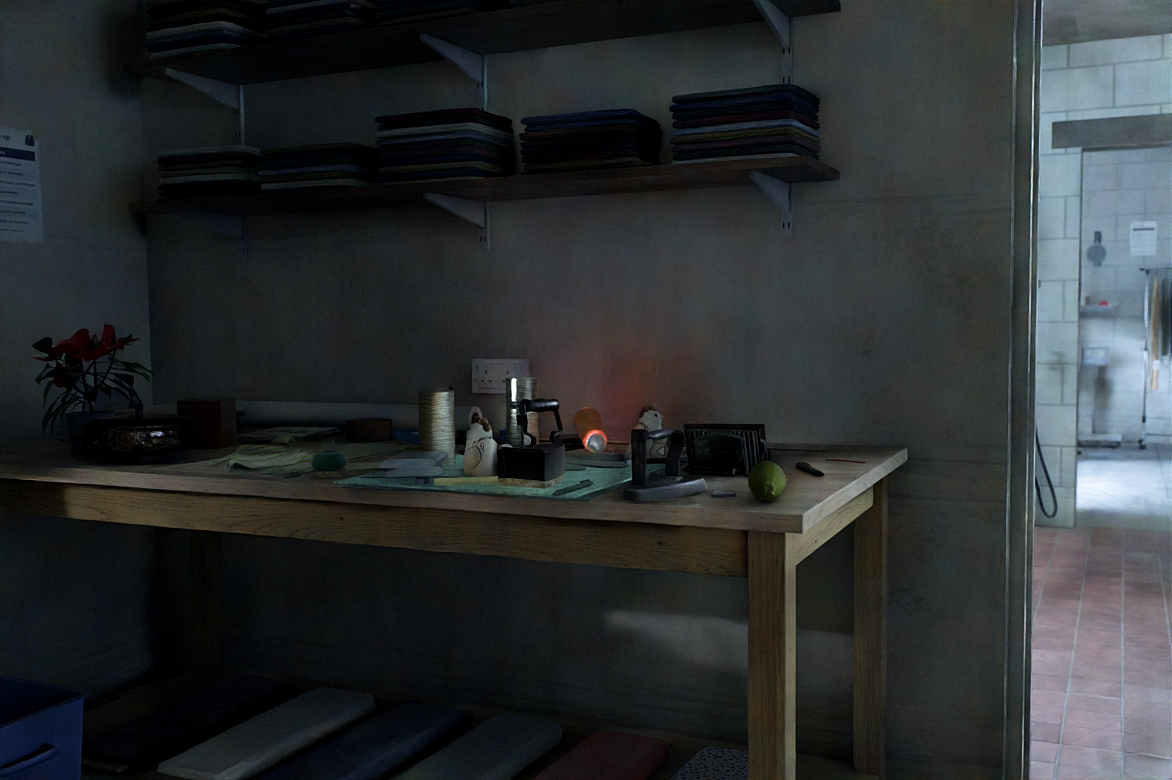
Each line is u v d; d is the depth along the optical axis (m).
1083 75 6.102
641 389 2.760
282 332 3.205
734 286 2.644
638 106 2.711
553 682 2.919
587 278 2.799
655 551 1.834
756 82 2.588
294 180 2.844
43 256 3.072
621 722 2.846
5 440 2.978
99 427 2.305
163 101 3.327
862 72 2.488
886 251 2.494
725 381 2.669
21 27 2.997
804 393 2.592
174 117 3.314
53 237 3.100
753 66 2.588
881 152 2.483
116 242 3.294
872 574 2.442
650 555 1.838
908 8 2.439
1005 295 2.398
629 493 1.812
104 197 3.252
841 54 2.504
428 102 2.953
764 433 2.072
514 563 2.943
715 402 2.683
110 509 2.336
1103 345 10.345
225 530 2.211
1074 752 3.106
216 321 3.302
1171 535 6.056
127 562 3.354
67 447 2.682
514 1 2.541
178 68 2.965
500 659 2.981
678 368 2.716
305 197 2.769
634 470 1.821
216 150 2.934
